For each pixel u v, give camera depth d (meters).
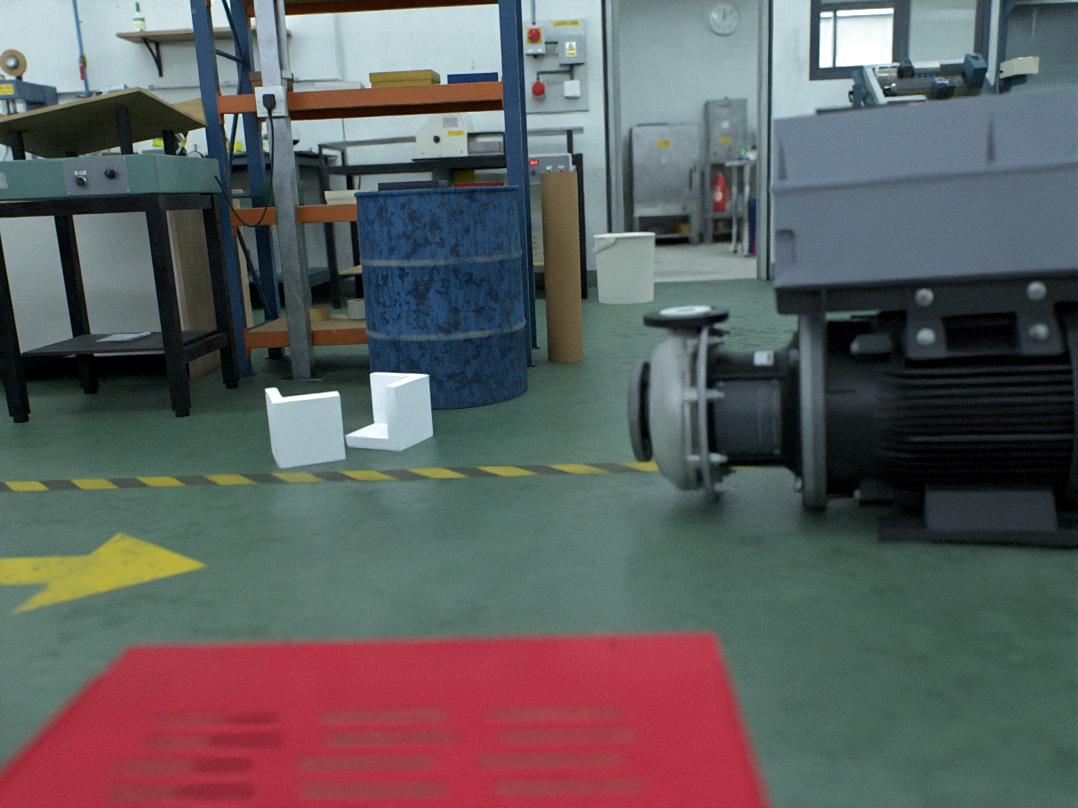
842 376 1.470
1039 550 1.410
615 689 0.733
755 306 4.343
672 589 1.332
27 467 2.133
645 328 3.817
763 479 1.807
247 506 1.785
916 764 0.911
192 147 5.466
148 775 0.649
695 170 8.683
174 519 1.729
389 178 5.460
